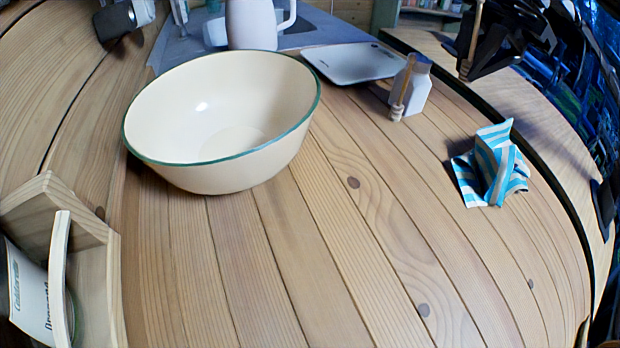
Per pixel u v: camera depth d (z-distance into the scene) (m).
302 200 0.254
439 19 1.532
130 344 0.125
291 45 0.542
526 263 0.186
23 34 0.058
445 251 0.210
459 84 0.488
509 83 0.519
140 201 0.249
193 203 0.250
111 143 0.233
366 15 1.355
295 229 0.232
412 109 0.344
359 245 0.220
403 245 0.217
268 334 0.167
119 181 0.219
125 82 0.303
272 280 0.198
